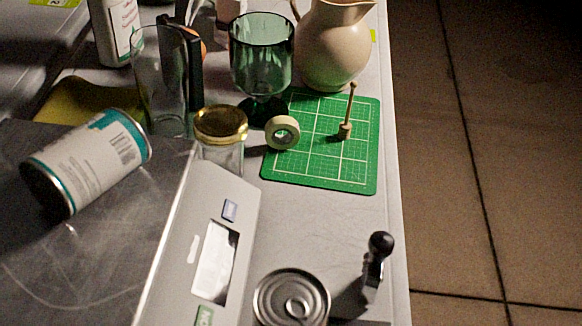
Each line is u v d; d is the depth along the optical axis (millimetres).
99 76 938
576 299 1553
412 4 2799
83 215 577
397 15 2702
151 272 533
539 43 2603
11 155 634
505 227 1732
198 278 575
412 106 2164
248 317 625
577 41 2645
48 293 507
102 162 555
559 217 1782
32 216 571
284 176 791
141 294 514
